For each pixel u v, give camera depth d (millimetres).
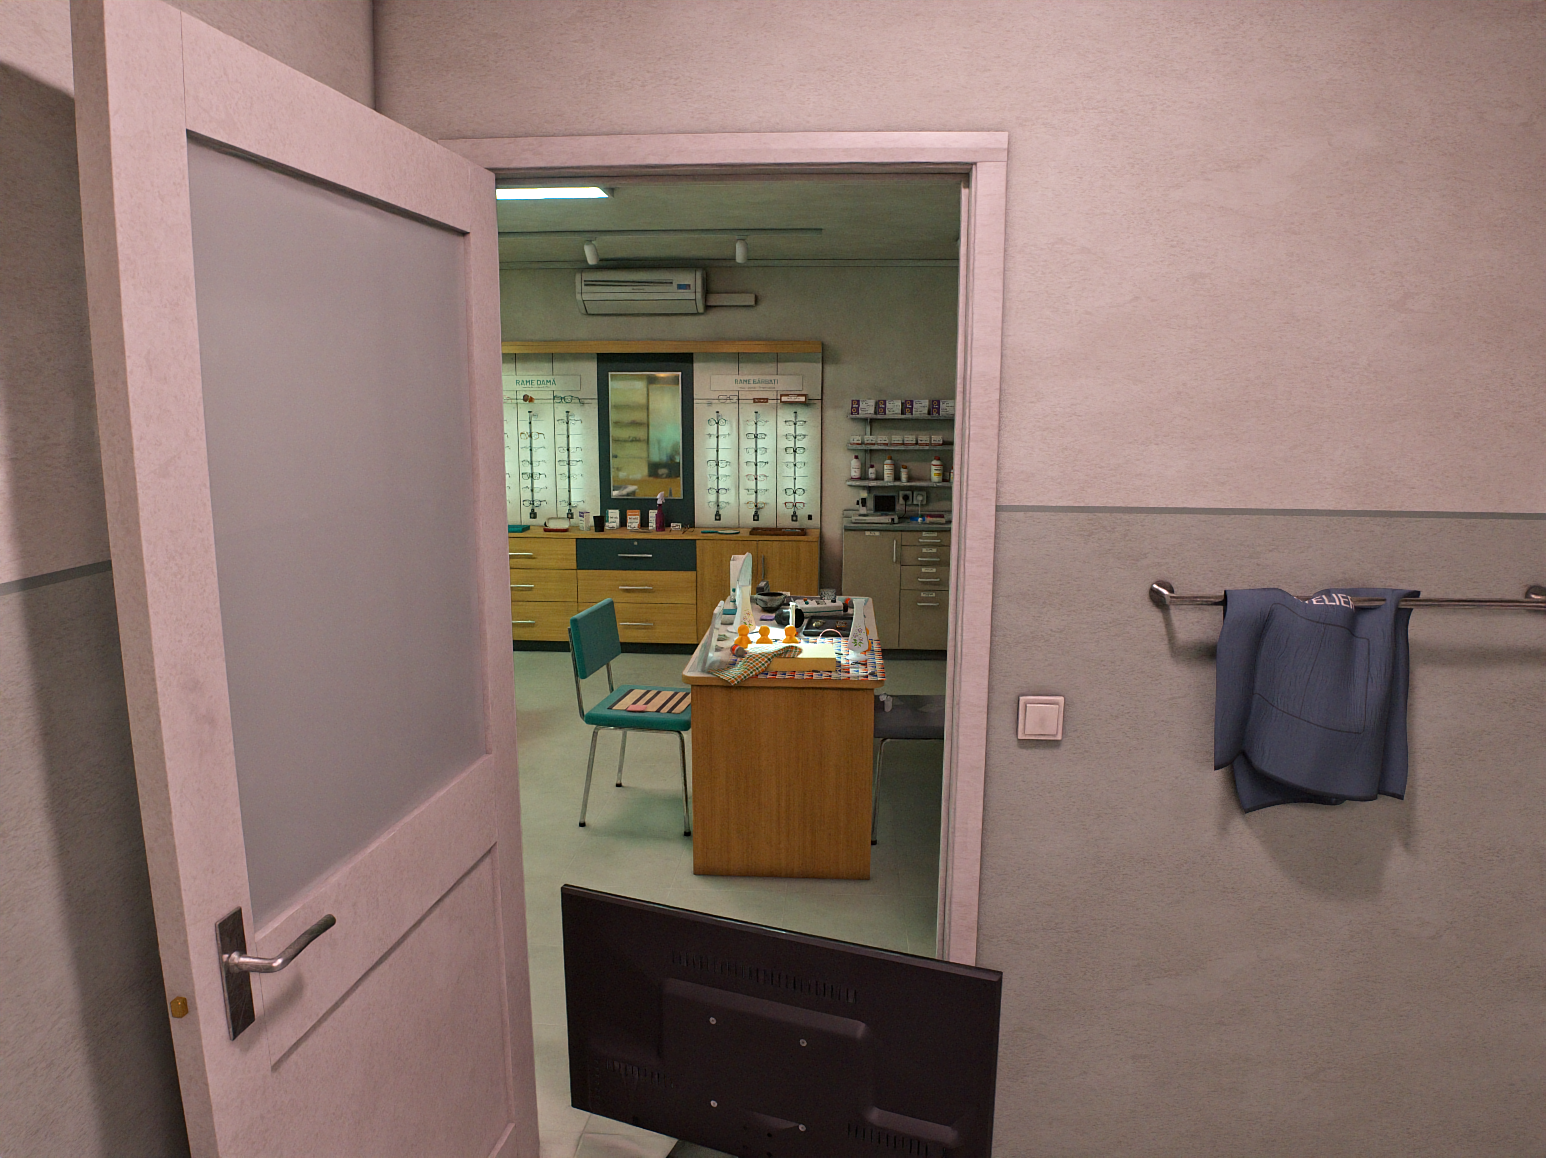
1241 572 1781
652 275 6423
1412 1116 1941
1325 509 1754
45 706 1015
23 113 961
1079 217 1697
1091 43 1649
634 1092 2139
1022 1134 1995
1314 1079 1939
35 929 997
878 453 6735
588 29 1692
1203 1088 1955
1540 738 1799
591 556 6537
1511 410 1705
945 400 6474
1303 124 1649
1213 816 1860
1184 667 1816
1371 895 1868
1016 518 1789
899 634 6484
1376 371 1709
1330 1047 1925
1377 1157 1961
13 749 972
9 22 935
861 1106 1942
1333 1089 1940
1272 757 1731
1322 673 1675
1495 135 1632
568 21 1692
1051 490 1777
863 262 6523
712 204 4752
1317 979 1903
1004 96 1672
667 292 6435
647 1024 2123
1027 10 1646
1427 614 1774
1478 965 1880
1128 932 1908
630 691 4132
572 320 6707
